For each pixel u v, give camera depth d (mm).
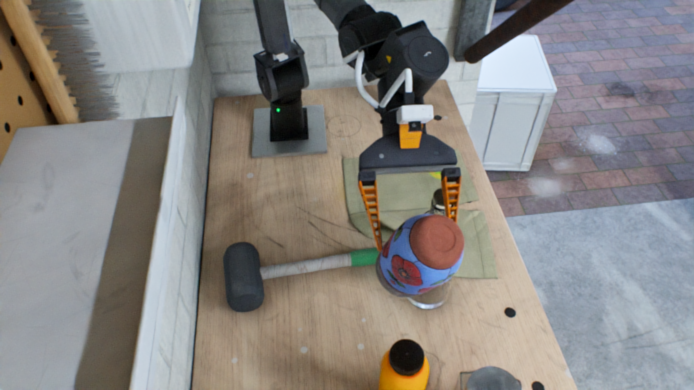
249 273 805
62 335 222
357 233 930
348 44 688
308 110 1149
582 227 2064
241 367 764
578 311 1815
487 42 1064
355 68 652
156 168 290
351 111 1160
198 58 1065
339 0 703
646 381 1648
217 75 1227
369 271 876
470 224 939
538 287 1881
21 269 245
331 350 782
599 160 2318
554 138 2418
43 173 287
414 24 626
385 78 678
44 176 286
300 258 894
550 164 2303
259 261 845
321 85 1285
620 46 2932
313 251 904
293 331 803
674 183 2222
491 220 949
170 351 671
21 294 236
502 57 2114
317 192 997
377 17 683
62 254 251
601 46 2933
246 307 808
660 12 3182
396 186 1002
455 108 1166
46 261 248
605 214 2109
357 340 792
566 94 2640
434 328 805
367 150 657
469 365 765
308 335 798
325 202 980
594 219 2092
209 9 1108
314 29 1172
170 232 263
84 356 216
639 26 3074
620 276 1910
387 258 613
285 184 1011
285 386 745
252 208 971
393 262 596
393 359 597
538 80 2008
